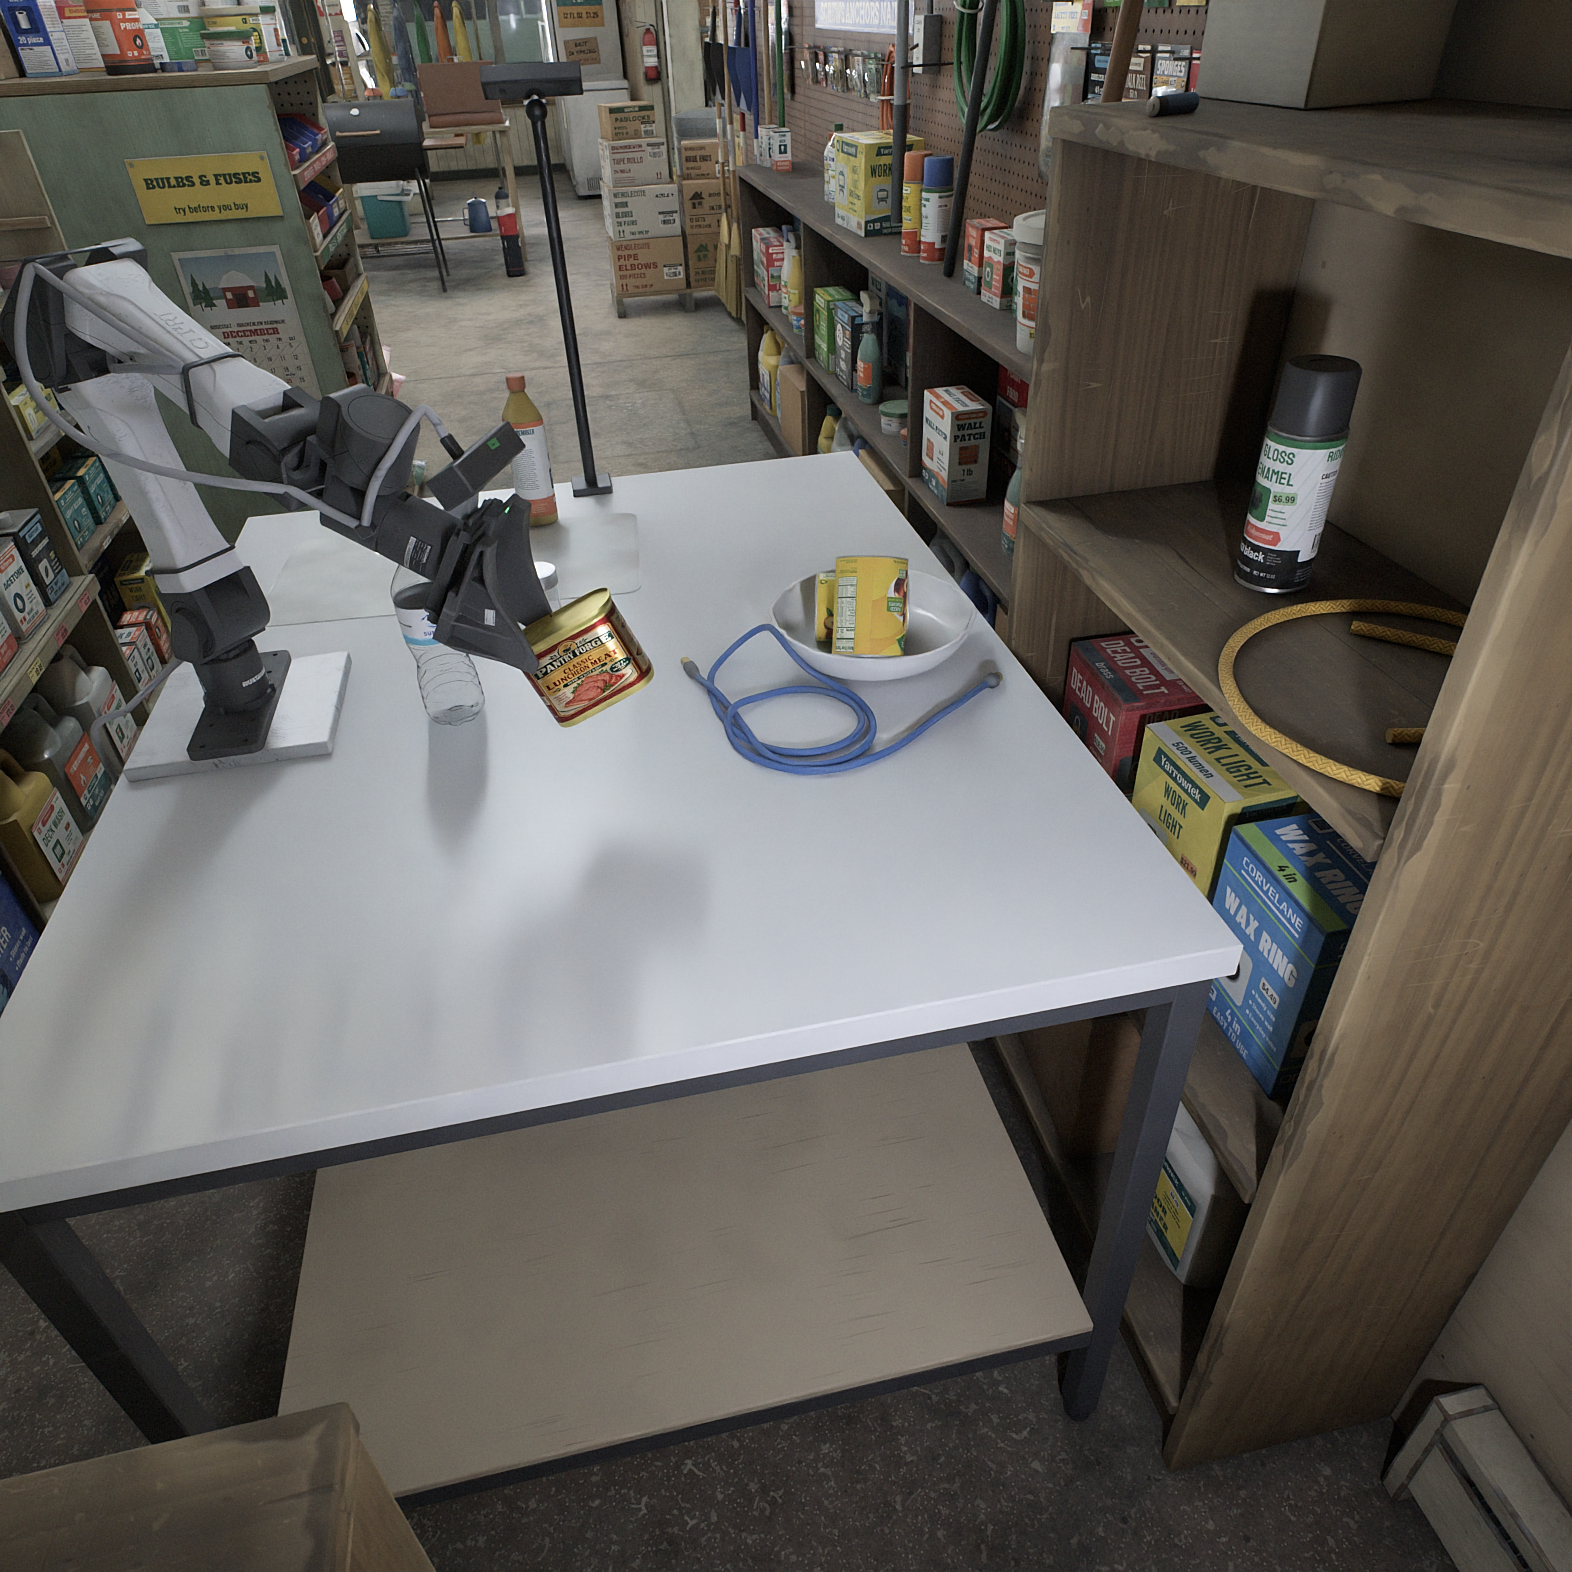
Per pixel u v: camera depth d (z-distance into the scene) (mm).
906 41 2398
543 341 5586
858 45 3206
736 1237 1270
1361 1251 1035
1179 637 971
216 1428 992
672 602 1354
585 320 5918
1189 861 1150
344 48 8524
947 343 2306
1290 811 1098
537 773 1065
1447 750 669
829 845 957
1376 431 1077
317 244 2659
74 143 2399
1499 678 643
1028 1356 1181
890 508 1570
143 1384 885
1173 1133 1271
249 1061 785
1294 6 892
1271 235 1122
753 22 4242
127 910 925
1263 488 992
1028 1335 1165
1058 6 1976
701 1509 1248
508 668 1236
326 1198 1334
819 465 1724
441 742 1116
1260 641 959
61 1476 466
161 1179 742
